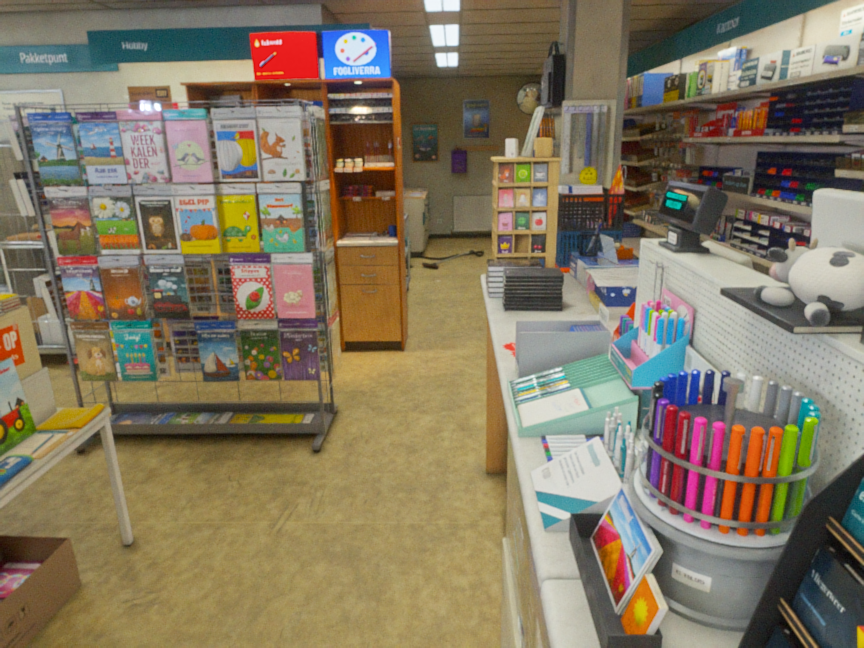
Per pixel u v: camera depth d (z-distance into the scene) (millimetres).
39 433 2153
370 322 4722
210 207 2884
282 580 2298
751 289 938
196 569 2367
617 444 962
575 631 737
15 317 2118
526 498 1020
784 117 3452
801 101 3335
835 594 564
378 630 2053
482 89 9739
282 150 2802
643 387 1214
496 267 2287
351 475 3018
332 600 2192
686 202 1288
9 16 4612
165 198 2910
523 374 1473
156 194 2911
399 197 4531
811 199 3188
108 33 4222
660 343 1196
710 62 4486
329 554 2438
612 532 845
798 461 704
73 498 2865
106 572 2360
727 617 735
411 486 2910
